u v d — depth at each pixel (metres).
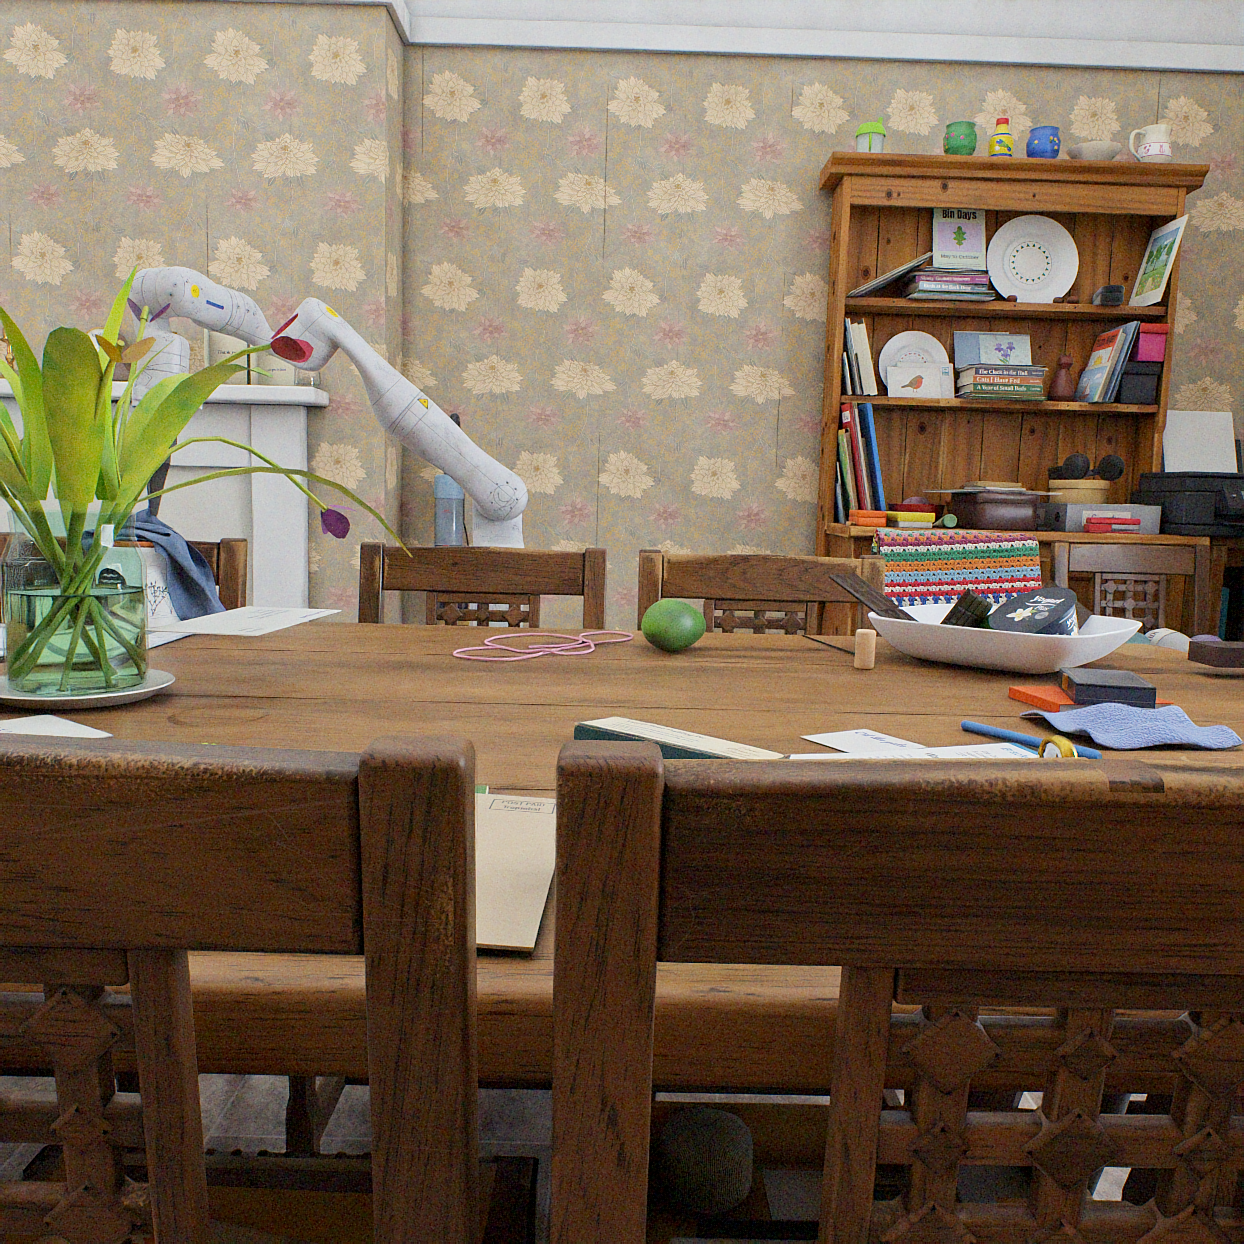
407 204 3.105
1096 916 0.371
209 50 2.814
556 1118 0.386
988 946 0.374
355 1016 0.450
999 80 3.074
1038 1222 0.410
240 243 2.875
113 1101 0.399
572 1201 0.394
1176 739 0.927
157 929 0.371
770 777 0.363
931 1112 0.397
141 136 2.839
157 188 2.856
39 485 0.955
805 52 3.039
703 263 3.132
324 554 2.980
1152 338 2.975
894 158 2.893
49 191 2.855
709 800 0.360
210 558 1.688
